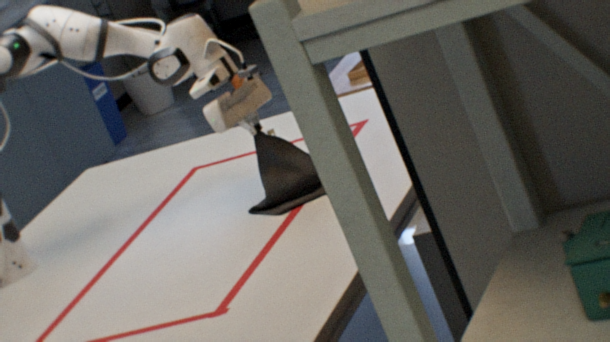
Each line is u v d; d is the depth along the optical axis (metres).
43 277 4.203
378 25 1.293
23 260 4.282
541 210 1.744
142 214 4.391
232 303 3.508
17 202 7.033
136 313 3.681
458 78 1.690
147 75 8.639
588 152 1.728
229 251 3.833
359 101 4.610
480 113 1.698
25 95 7.273
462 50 1.677
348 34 1.303
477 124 1.704
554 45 1.671
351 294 3.378
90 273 4.084
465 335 1.549
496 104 1.698
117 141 8.397
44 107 7.380
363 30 1.298
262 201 4.083
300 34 1.312
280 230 3.833
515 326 1.526
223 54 3.964
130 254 4.103
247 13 9.962
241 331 3.339
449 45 1.679
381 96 1.773
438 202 1.804
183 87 9.058
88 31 4.020
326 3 1.319
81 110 7.639
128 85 8.682
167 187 4.543
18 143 7.141
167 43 3.970
